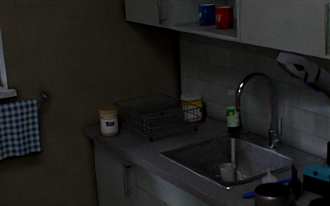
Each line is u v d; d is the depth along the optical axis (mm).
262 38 2529
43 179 3438
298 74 2120
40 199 3452
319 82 2163
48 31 3295
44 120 3377
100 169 3497
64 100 3414
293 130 2974
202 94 3571
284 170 2717
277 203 2282
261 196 2298
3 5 3151
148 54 3626
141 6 3305
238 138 3156
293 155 2886
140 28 3568
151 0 3208
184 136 3240
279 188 2378
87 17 3392
